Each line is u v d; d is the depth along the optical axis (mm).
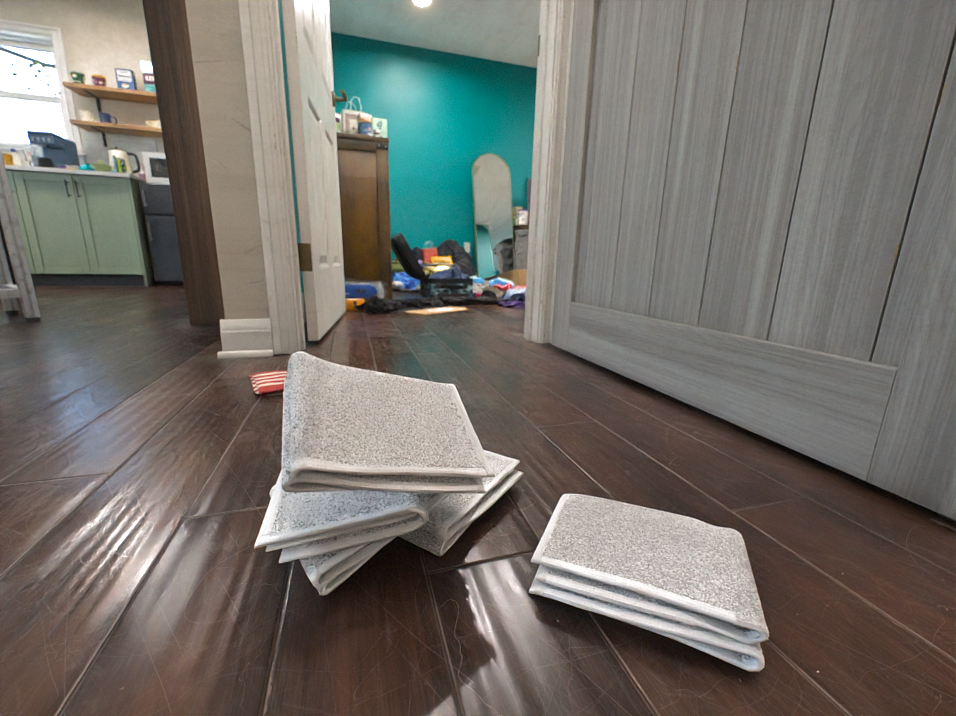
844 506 517
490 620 342
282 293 1194
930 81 486
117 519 460
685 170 842
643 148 957
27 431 676
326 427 324
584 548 378
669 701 282
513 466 535
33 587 365
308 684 288
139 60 3614
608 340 1097
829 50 585
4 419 721
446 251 4564
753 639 296
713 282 791
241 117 1076
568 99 1229
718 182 769
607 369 1149
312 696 280
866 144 549
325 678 292
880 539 456
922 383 494
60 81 3495
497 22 3758
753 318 715
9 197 1572
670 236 890
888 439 528
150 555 406
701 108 797
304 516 358
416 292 3488
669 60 868
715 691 289
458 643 321
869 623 348
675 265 880
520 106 4675
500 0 3437
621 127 1028
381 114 4276
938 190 484
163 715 266
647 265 963
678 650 319
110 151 3390
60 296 2622
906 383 508
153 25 1447
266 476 556
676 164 864
